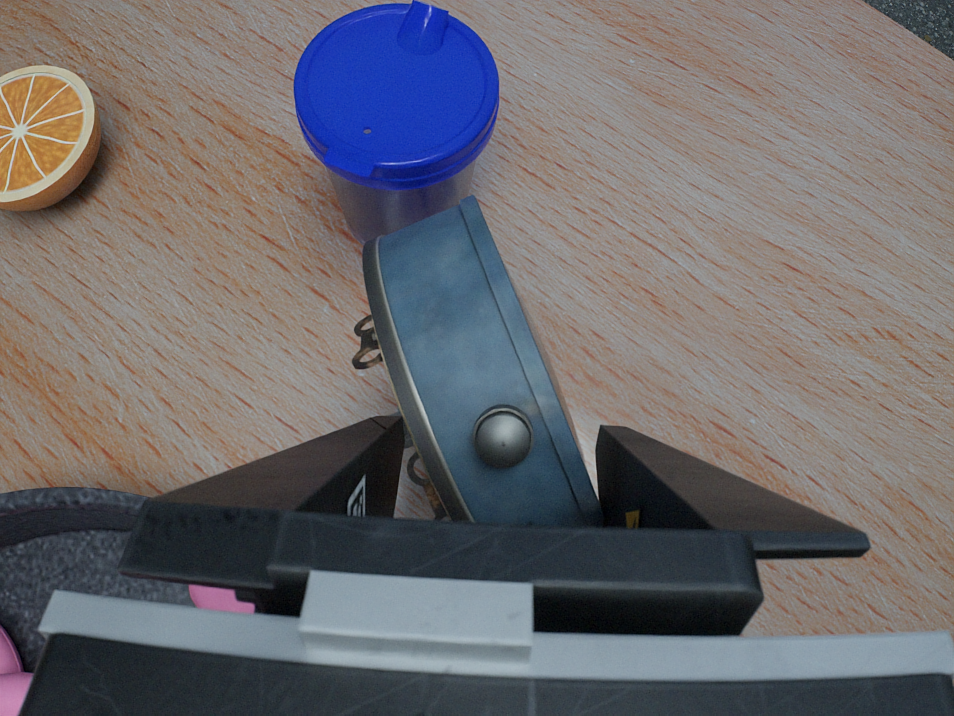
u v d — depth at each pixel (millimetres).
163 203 328
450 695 66
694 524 88
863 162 359
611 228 337
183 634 70
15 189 288
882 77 378
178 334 310
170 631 70
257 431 299
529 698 66
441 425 148
